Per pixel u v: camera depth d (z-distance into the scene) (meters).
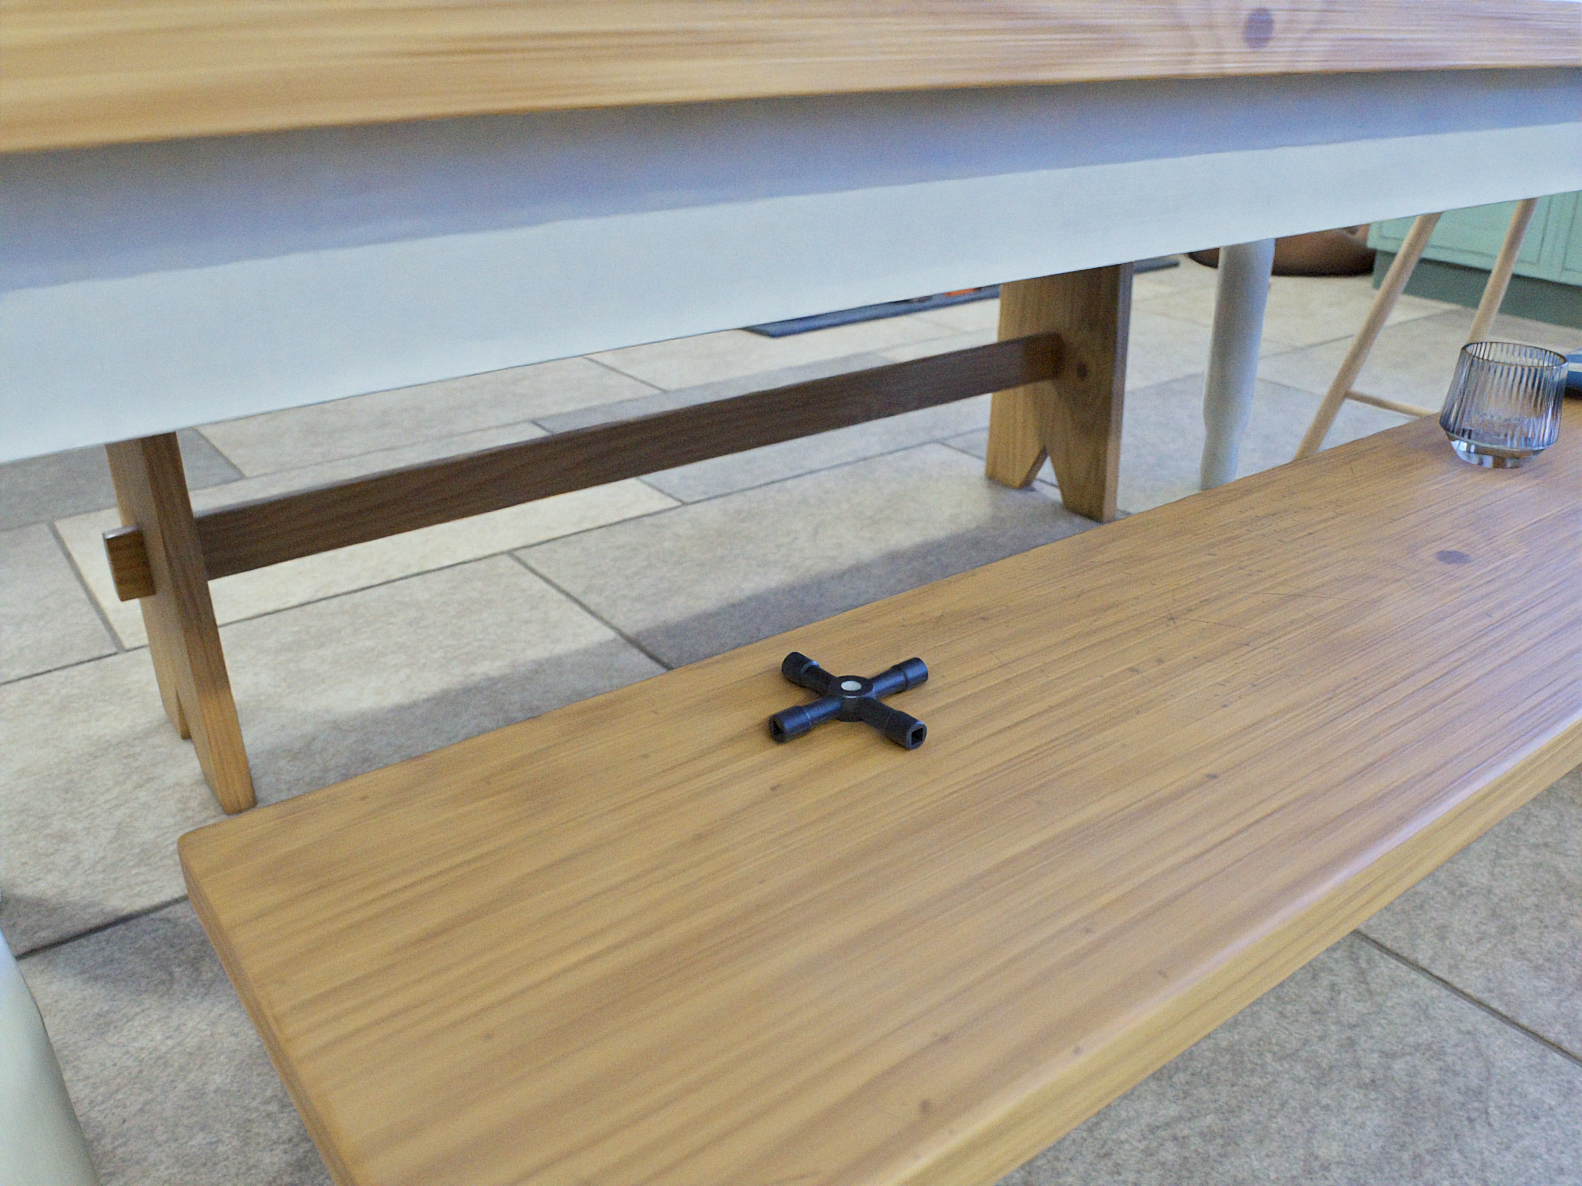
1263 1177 0.889
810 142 0.548
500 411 2.524
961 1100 0.377
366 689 1.522
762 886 0.469
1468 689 0.598
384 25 0.356
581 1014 0.410
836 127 0.554
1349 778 0.531
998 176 0.619
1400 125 0.812
